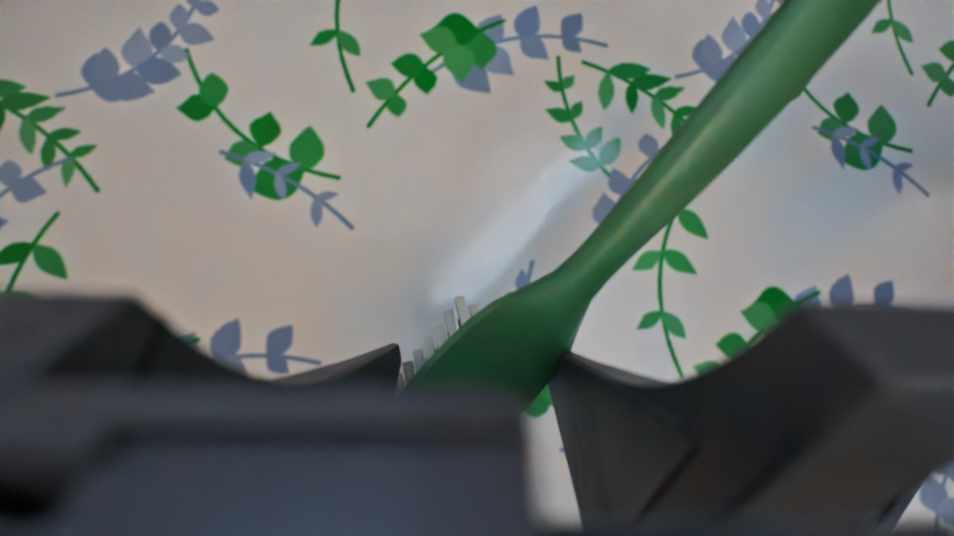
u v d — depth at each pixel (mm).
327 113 243
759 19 270
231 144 237
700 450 54
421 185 242
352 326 231
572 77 256
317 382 77
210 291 228
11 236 223
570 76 256
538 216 246
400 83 248
